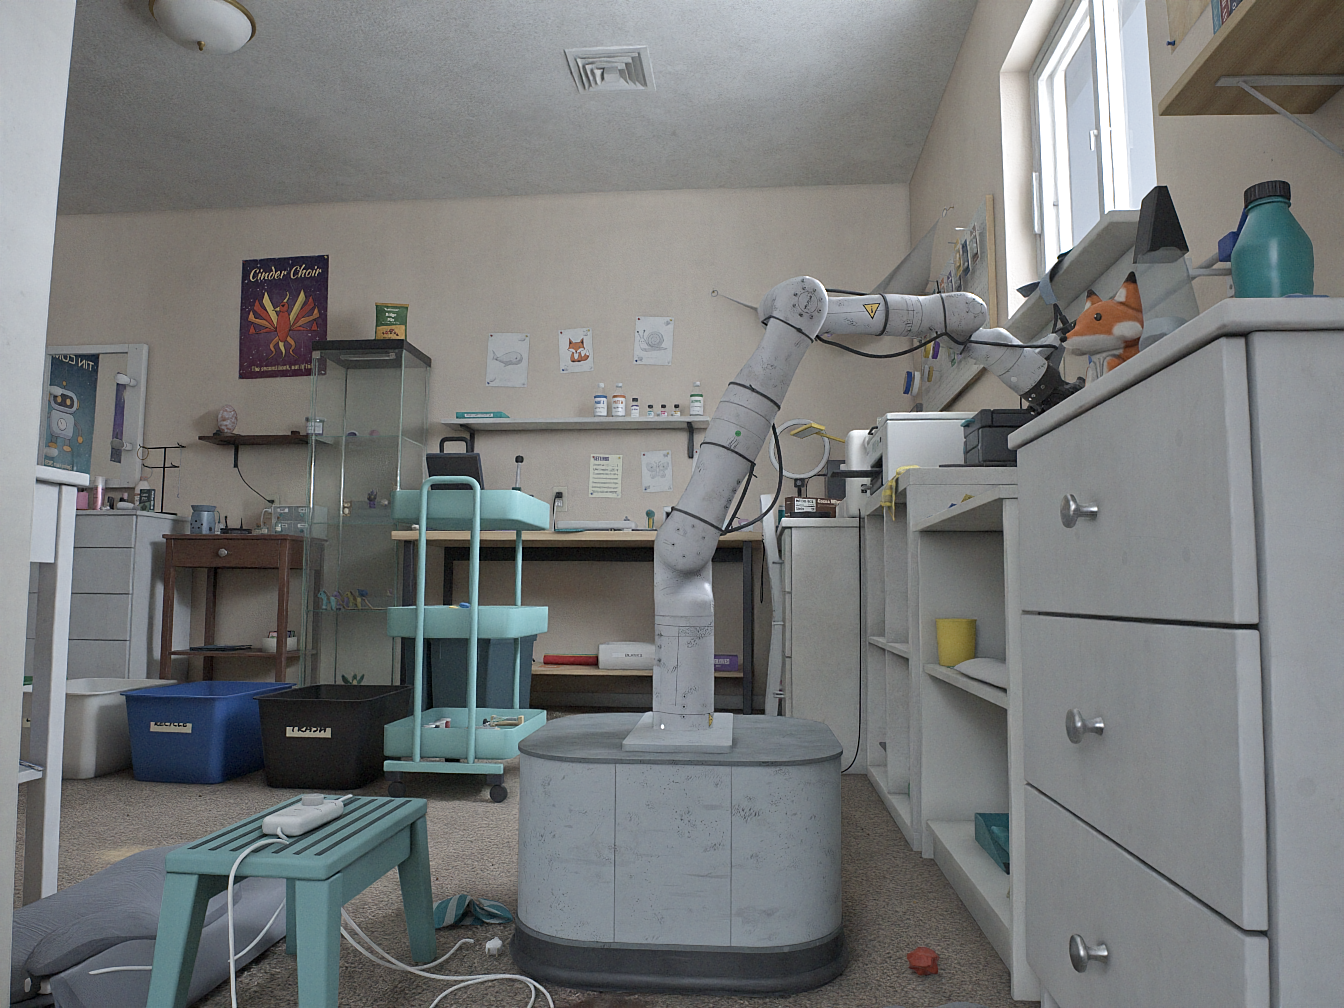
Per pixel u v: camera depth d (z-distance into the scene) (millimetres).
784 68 3397
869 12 3055
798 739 1387
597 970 1196
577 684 4277
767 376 1447
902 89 3529
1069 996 948
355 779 2400
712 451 1436
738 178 4319
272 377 4540
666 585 1470
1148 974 756
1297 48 1037
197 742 2432
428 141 3970
